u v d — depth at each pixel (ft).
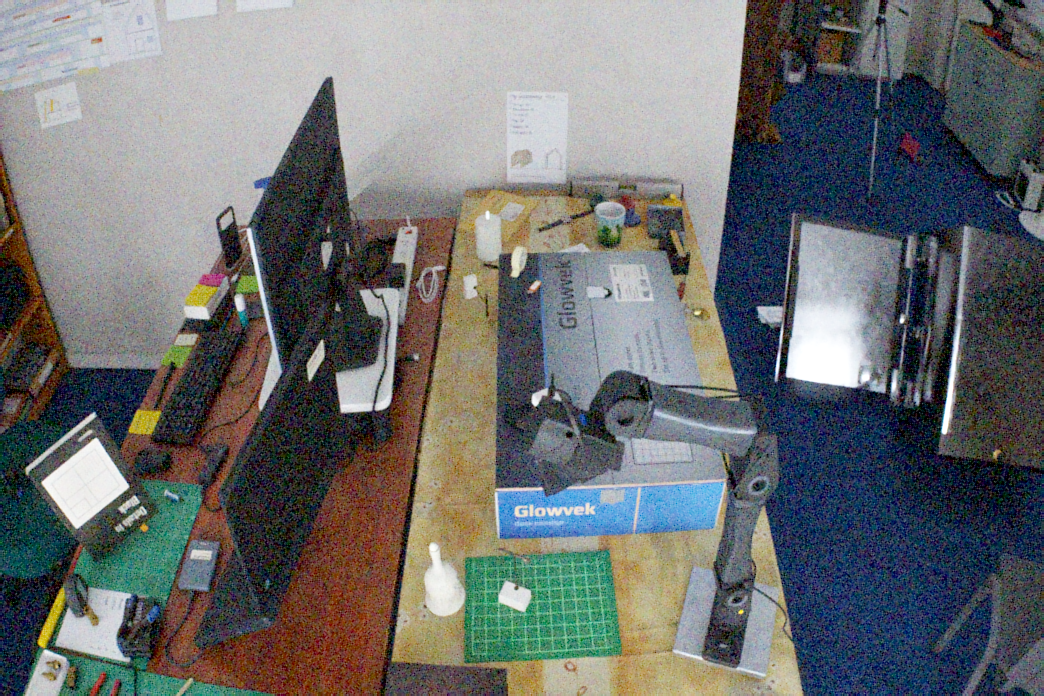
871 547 7.760
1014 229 13.109
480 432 5.667
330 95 5.567
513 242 7.574
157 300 9.410
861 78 18.840
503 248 7.494
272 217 4.235
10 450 6.324
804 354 9.134
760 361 10.111
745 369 9.993
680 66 7.623
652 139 8.121
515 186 8.489
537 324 5.863
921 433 8.125
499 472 4.772
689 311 6.645
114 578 4.513
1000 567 5.558
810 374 9.138
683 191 8.144
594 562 4.794
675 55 7.555
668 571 4.740
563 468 3.567
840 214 13.131
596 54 7.584
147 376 9.937
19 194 8.381
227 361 6.116
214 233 8.829
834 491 8.386
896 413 9.310
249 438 3.369
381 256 7.234
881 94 18.070
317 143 5.228
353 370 5.539
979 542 7.661
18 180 8.258
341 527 4.962
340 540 4.881
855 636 6.951
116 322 9.627
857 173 14.427
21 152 8.024
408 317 6.642
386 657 4.309
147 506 4.738
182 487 5.155
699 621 4.386
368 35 7.466
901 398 8.977
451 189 8.517
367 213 8.695
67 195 8.436
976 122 14.670
